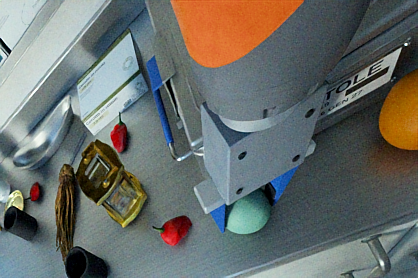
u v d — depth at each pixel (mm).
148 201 520
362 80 294
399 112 277
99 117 612
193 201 460
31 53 682
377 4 252
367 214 317
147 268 495
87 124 625
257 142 237
